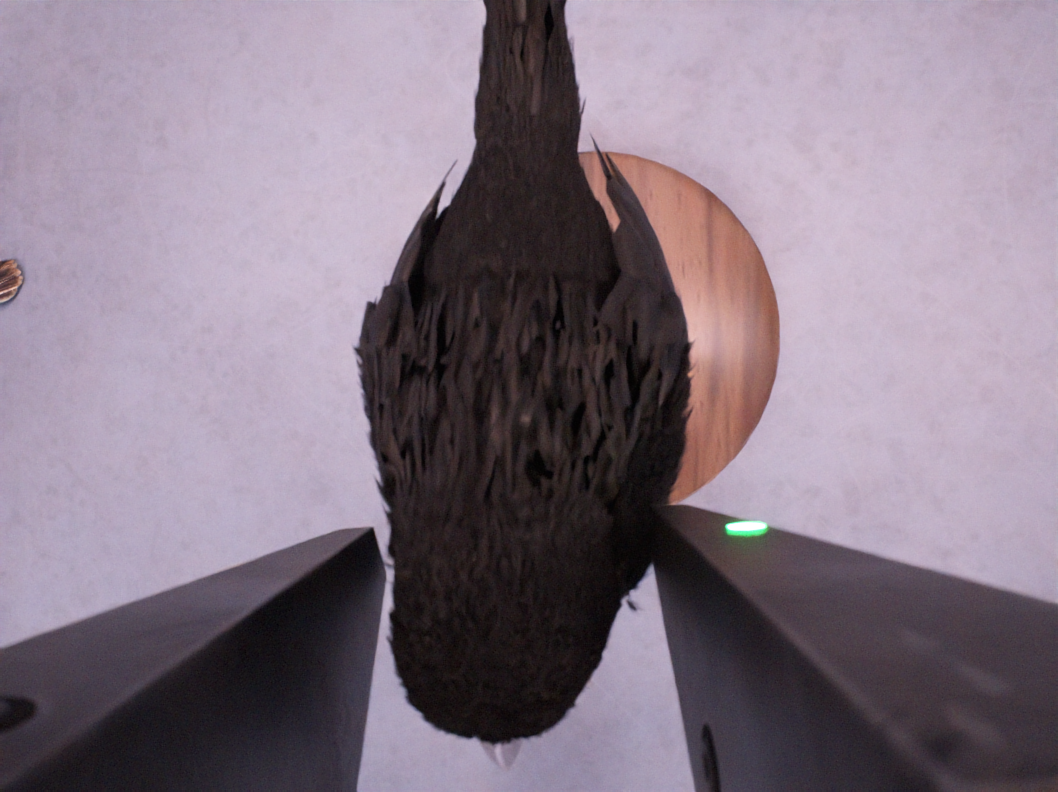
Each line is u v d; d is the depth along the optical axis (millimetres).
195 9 261
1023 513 226
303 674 83
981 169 226
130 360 267
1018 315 225
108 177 267
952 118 227
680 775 242
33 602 275
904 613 55
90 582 271
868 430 232
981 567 228
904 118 229
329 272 256
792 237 234
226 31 260
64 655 60
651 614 243
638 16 240
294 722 79
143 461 267
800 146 233
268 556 99
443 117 249
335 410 256
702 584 82
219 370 262
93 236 268
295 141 257
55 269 271
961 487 229
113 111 266
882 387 231
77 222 269
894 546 232
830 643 50
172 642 62
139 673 54
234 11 259
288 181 257
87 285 269
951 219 227
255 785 68
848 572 69
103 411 269
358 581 108
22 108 271
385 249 253
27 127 271
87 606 272
